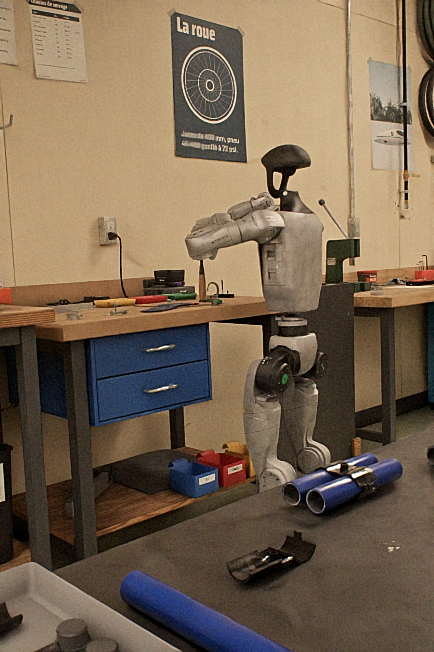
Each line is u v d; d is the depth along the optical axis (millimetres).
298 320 2078
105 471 2599
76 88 2619
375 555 667
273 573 639
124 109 2769
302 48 3460
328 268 3462
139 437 2900
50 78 2540
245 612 572
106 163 2725
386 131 3974
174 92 2931
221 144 3124
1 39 2410
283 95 3385
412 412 4262
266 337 2462
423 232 4292
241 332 3272
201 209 3067
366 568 641
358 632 536
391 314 3043
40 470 1798
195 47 2997
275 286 2007
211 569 652
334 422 2919
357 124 3791
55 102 2563
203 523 764
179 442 2911
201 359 2201
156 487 2417
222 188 3145
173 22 2911
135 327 1985
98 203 2709
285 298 2010
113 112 2735
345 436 2977
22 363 1754
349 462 858
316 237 2057
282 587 612
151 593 560
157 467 2637
